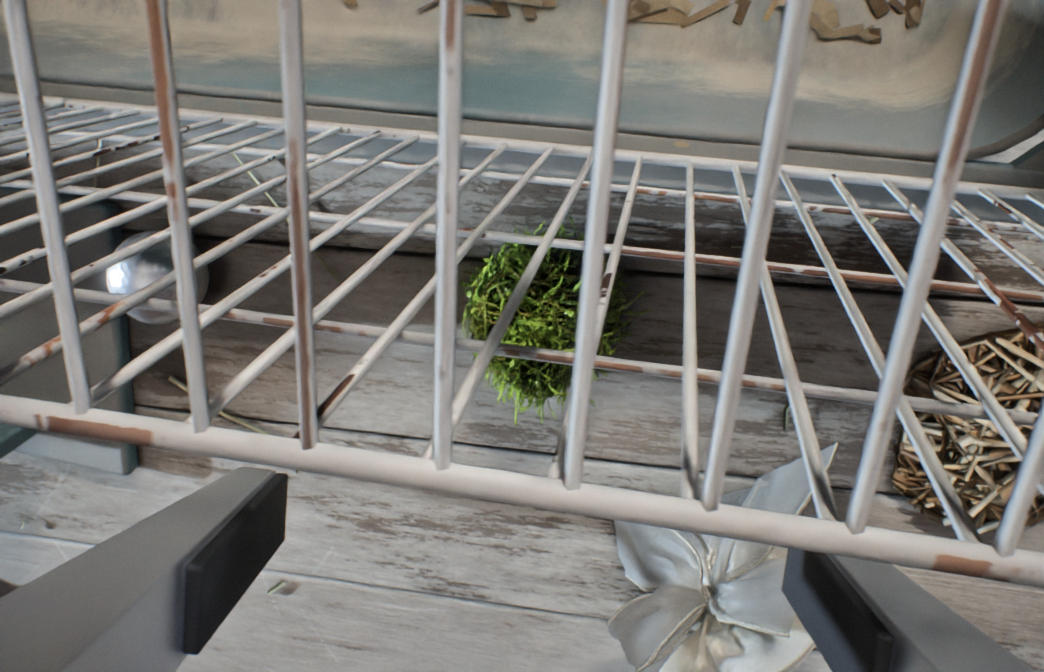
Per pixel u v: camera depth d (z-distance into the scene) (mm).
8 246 395
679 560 367
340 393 101
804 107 271
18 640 71
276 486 117
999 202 221
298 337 82
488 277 336
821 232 336
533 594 434
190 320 84
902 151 240
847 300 143
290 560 455
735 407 77
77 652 70
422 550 436
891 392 74
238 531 102
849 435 368
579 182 213
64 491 466
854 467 373
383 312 386
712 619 337
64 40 316
